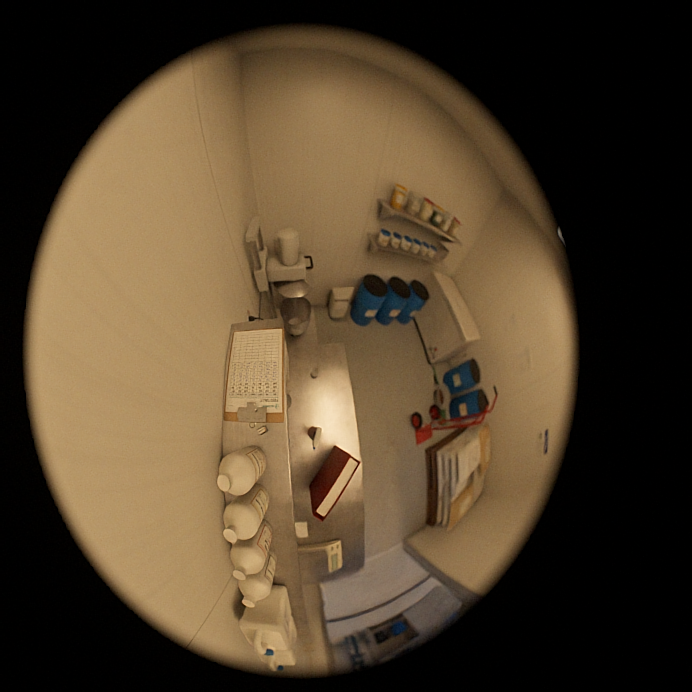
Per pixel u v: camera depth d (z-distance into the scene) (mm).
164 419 203
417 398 1745
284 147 634
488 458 691
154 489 125
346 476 496
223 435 422
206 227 354
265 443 420
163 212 167
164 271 213
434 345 1787
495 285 791
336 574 433
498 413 774
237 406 457
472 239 948
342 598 585
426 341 1965
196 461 271
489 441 783
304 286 1034
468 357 1482
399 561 775
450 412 1577
